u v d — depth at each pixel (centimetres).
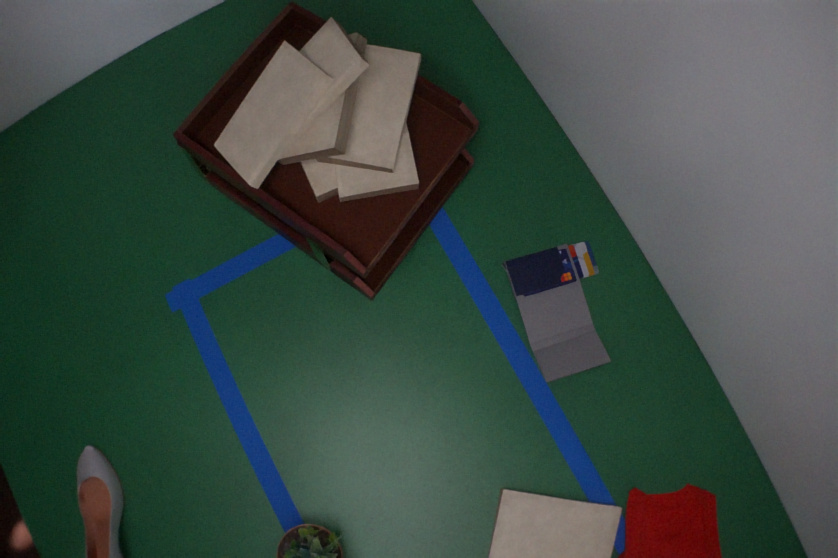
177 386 107.8
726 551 98.9
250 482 103.8
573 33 96.0
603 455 103.7
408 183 96.8
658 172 93.8
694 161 83.5
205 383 107.9
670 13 72.1
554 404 105.9
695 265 96.3
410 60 98.9
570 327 108.6
